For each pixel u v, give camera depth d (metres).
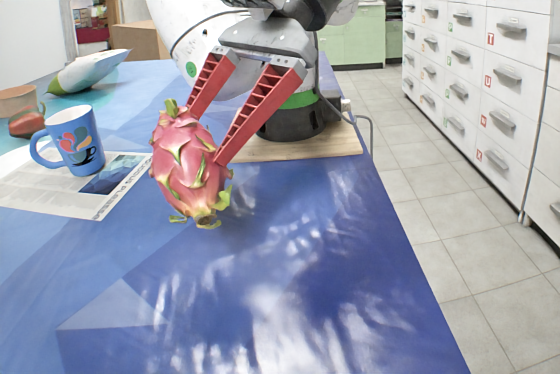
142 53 2.000
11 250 0.284
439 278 1.143
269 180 0.504
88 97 0.886
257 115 0.311
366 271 0.323
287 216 0.418
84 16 3.856
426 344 0.232
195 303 0.269
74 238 0.328
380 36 4.326
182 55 0.434
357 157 0.578
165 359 0.205
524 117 1.383
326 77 1.101
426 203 1.640
